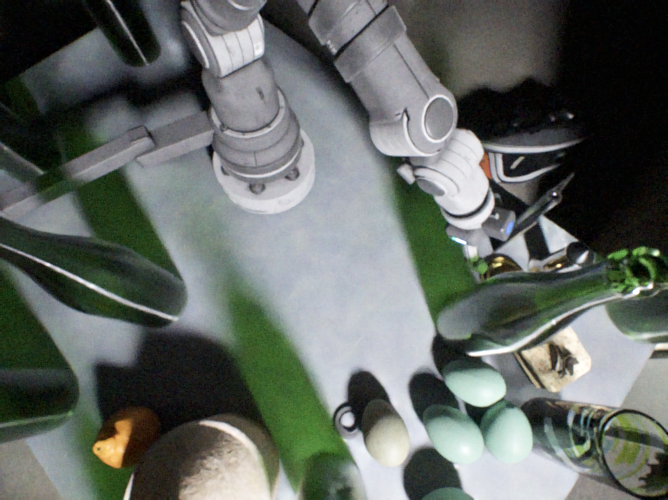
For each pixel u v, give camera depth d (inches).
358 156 22.96
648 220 42.23
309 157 20.76
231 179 20.23
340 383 18.03
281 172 18.81
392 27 6.96
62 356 18.53
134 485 13.03
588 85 63.77
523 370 18.02
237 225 21.21
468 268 20.22
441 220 21.31
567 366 16.55
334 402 17.71
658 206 42.81
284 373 18.21
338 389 17.93
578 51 66.78
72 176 15.94
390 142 8.52
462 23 69.53
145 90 24.98
